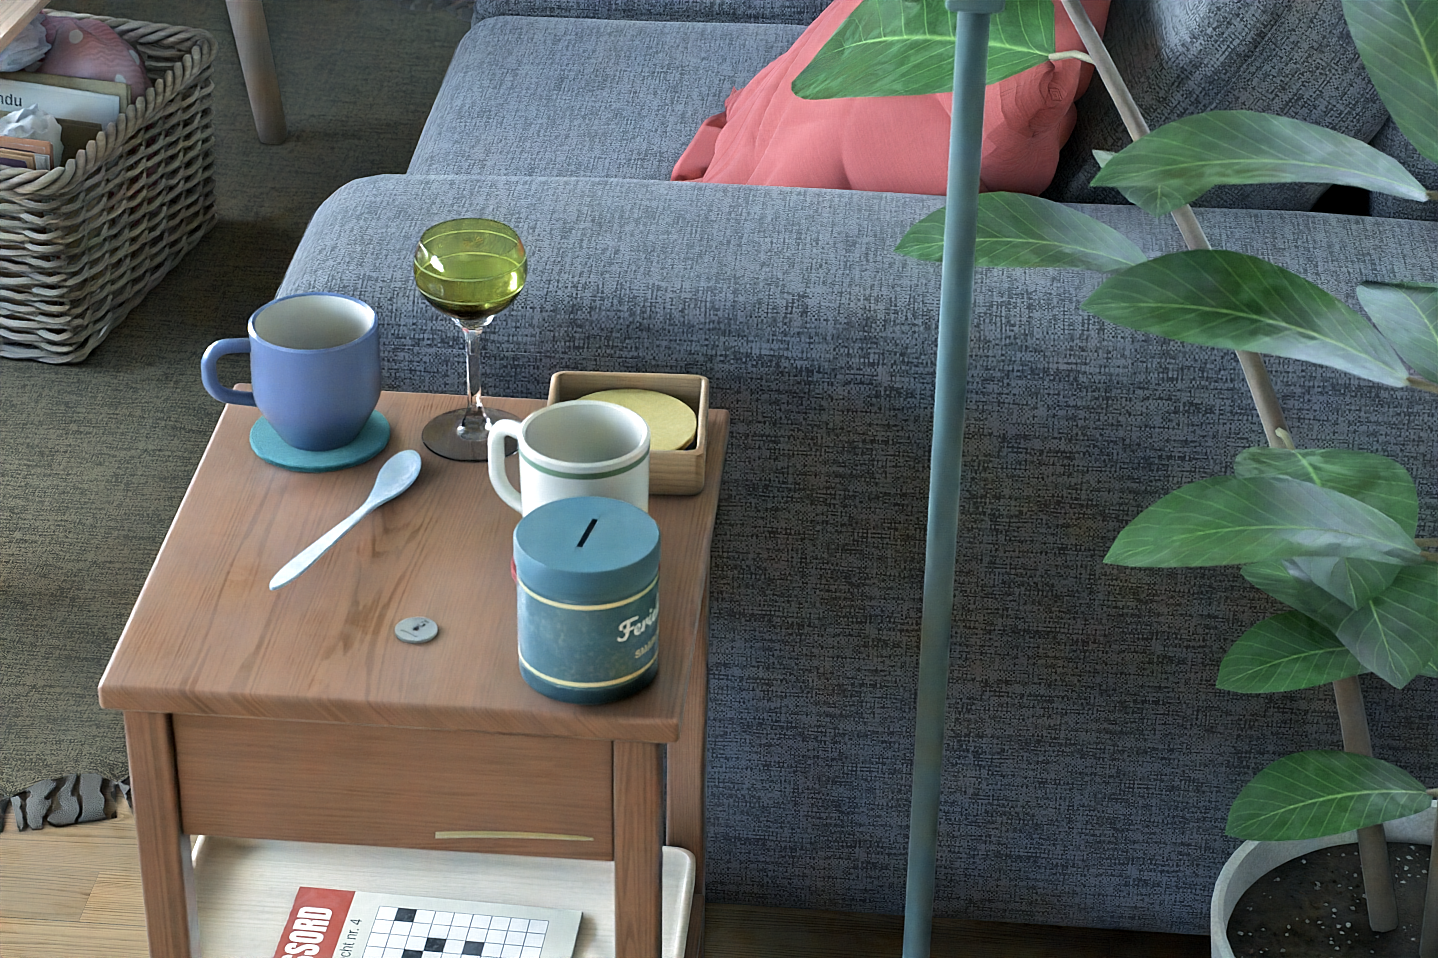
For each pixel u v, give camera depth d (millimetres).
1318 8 2268
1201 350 2127
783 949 2455
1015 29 2090
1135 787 2291
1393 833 2182
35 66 3377
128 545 2958
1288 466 1920
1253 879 2137
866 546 2201
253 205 3608
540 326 2157
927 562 1955
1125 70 2365
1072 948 2461
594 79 2898
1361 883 2137
